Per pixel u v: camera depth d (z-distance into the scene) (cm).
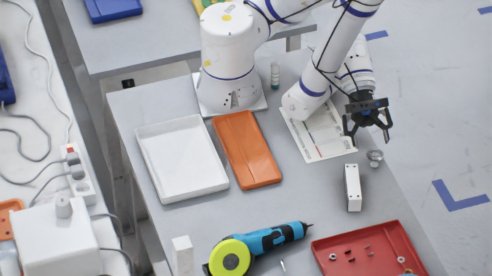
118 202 495.6
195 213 404.7
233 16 420.3
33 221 373.8
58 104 427.6
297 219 402.4
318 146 422.7
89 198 396.1
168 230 400.3
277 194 409.4
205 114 432.1
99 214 394.1
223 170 412.6
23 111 425.7
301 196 408.7
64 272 369.0
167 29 462.4
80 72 525.1
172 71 524.6
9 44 447.6
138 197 464.7
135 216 471.4
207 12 421.8
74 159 401.4
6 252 370.8
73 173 397.6
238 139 424.3
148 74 523.6
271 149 422.5
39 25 454.0
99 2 472.3
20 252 366.7
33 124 421.7
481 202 512.2
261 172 415.4
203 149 422.5
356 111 410.2
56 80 435.3
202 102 435.0
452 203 512.1
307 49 454.2
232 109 431.7
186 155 420.9
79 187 399.2
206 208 406.0
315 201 407.2
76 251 366.3
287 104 423.1
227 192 410.3
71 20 466.4
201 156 420.5
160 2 472.3
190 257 288.6
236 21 418.6
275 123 430.3
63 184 404.0
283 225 393.8
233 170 415.6
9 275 376.5
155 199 408.9
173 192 410.3
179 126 429.7
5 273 377.0
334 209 404.9
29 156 412.2
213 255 379.1
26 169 408.5
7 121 422.8
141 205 467.7
